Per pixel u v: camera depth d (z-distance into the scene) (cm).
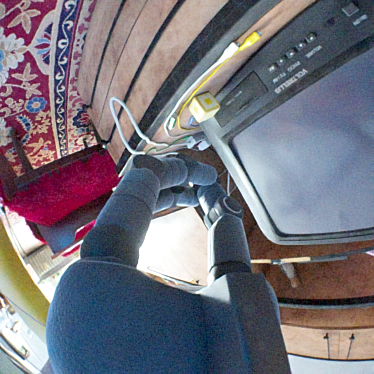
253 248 68.2
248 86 26.4
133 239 5.9
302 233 32.9
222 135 37.5
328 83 16.1
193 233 77.2
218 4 13.2
